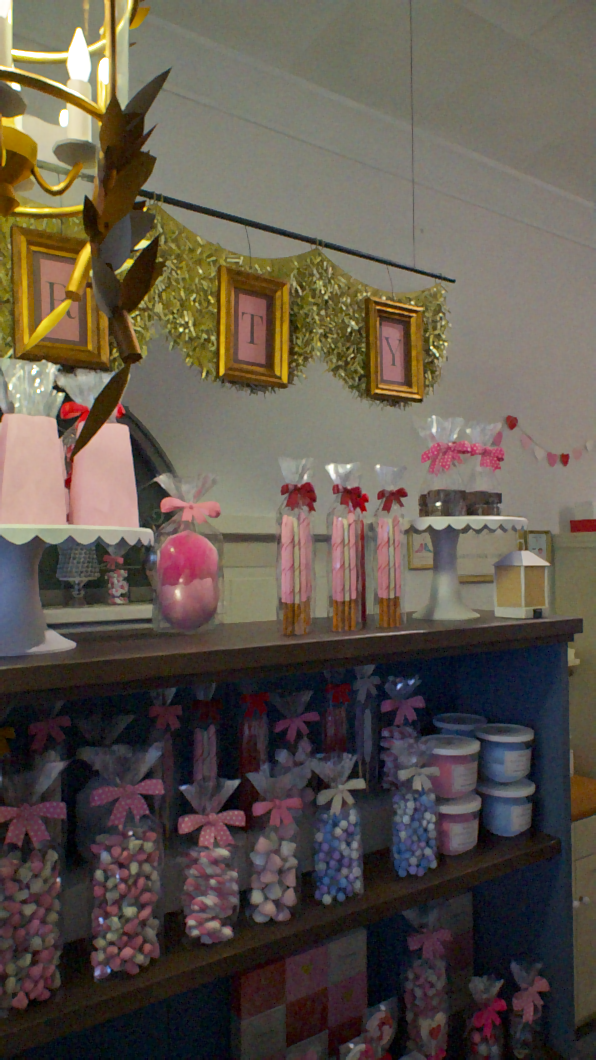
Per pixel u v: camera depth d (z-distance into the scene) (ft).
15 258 4.396
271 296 5.468
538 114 9.416
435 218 10.354
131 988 3.212
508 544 10.989
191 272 5.243
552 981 4.914
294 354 5.678
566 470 11.845
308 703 4.901
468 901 5.416
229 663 3.407
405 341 6.202
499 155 10.367
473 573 10.558
